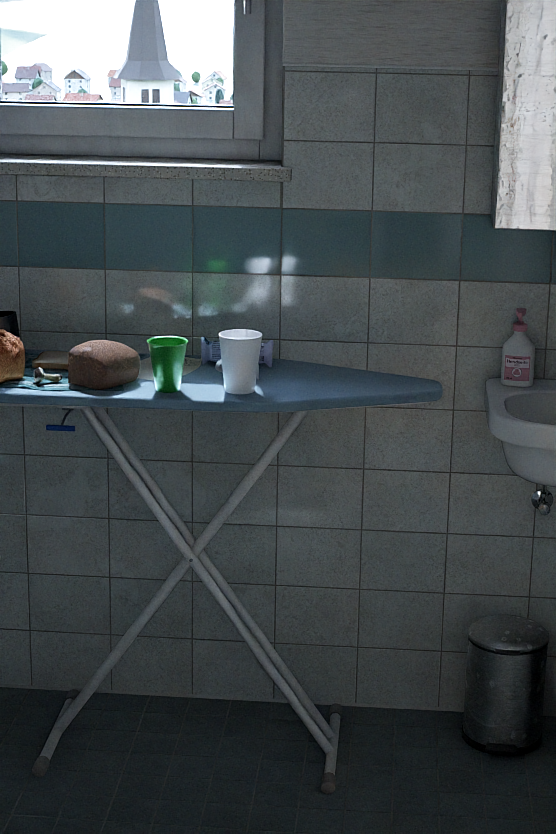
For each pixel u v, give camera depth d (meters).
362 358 3.560
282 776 3.465
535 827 3.273
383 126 3.411
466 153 3.413
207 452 3.654
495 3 3.324
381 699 3.792
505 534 3.648
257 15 3.452
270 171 3.436
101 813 3.301
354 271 3.506
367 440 3.613
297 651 3.775
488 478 3.613
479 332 3.520
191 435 3.647
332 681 3.790
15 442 3.688
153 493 3.460
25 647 3.835
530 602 3.690
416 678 3.769
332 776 3.409
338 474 3.642
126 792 3.387
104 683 3.844
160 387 3.215
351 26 3.364
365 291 3.516
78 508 3.721
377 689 3.785
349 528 3.677
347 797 3.382
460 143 3.407
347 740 3.631
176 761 3.522
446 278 3.492
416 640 3.741
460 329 3.522
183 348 3.195
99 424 3.357
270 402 3.167
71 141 3.585
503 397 3.377
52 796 3.364
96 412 3.418
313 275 3.518
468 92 3.377
